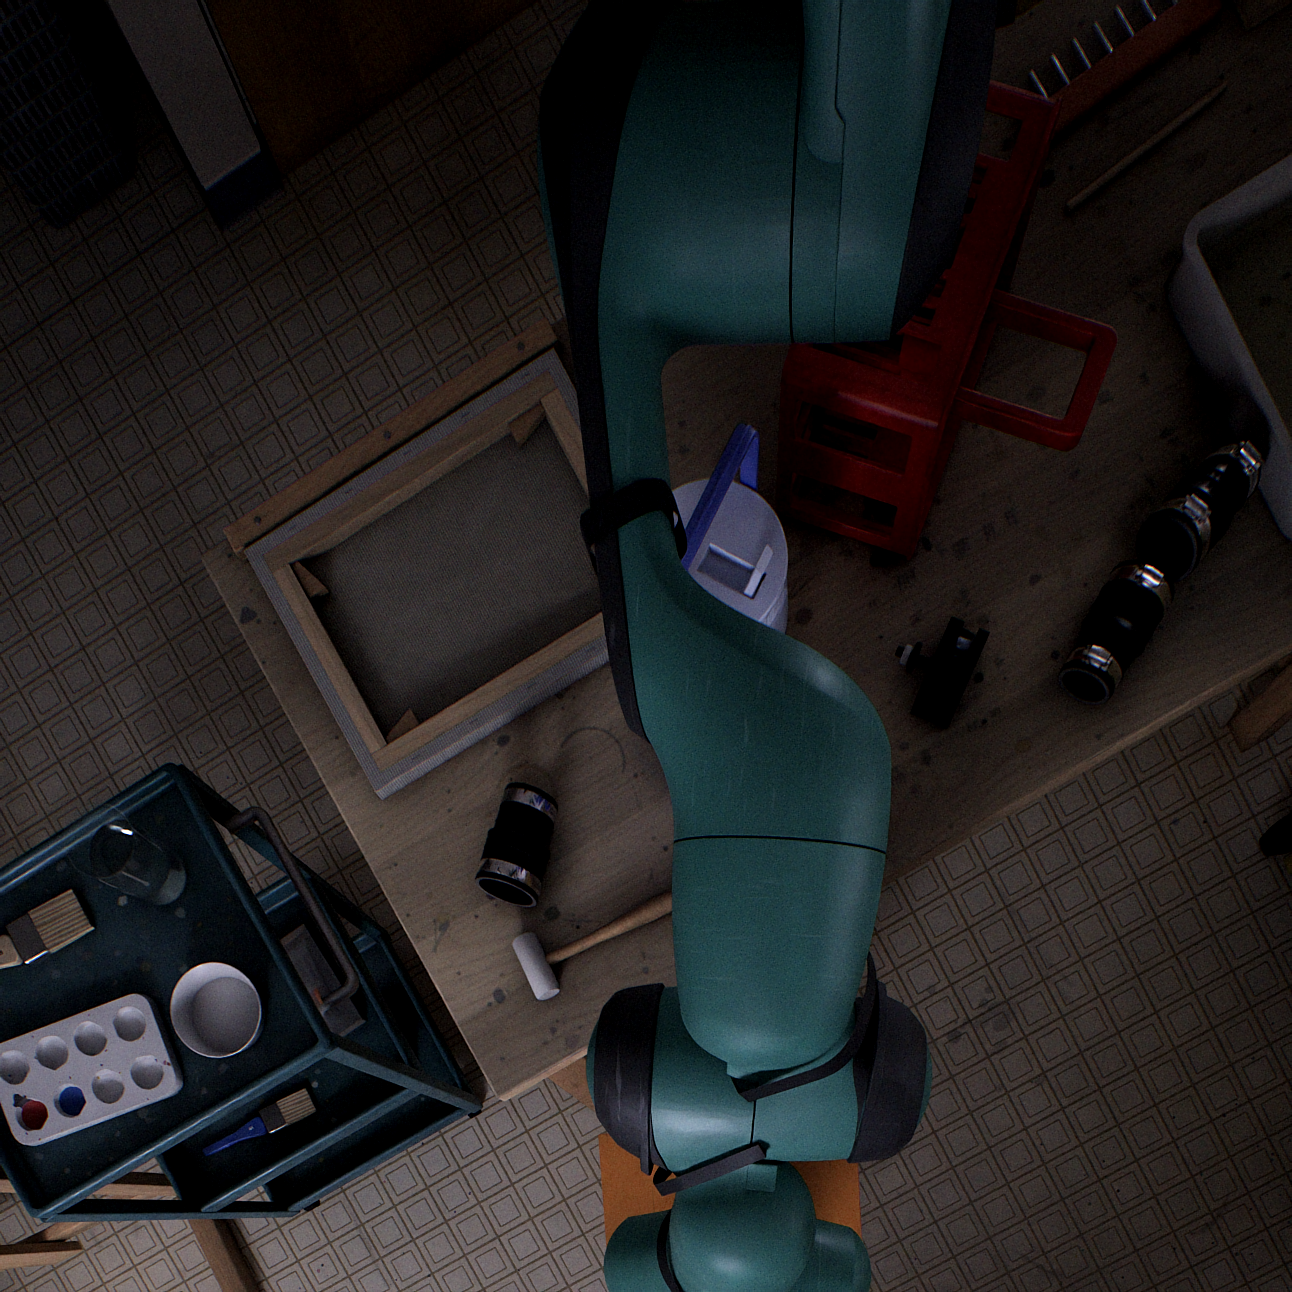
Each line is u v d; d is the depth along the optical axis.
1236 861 1.735
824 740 0.425
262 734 1.822
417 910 1.081
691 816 0.455
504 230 1.720
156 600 1.812
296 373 1.762
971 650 0.992
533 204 1.713
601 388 0.411
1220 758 1.722
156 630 1.817
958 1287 1.831
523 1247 1.876
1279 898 1.736
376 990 1.453
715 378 1.015
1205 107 0.963
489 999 1.085
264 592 1.062
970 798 1.035
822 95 0.349
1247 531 0.996
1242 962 1.749
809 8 0.334
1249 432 0.967
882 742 0.443
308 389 1.763
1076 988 1.771
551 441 1.027
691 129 0.366
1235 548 0.998
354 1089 1.484
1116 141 0.973
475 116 1.706
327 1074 1.484
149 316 1.769
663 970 1.070
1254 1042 1.760
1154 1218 1.798
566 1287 1.877
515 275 1.725
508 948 1.079
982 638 0.990
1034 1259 1.818
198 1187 1.512
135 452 1.792
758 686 0.423
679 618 0.427
